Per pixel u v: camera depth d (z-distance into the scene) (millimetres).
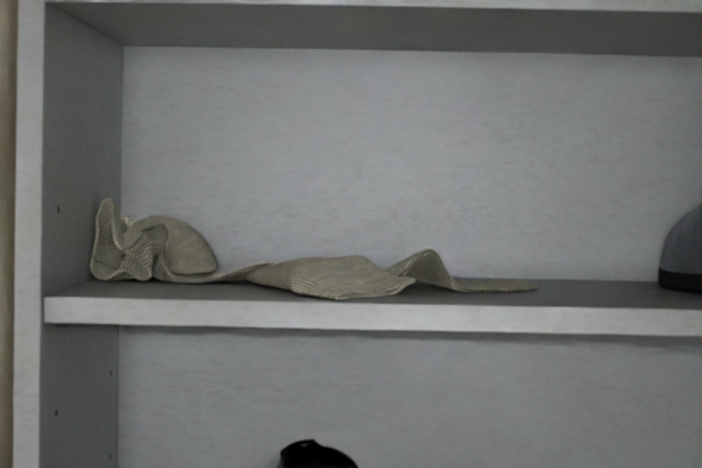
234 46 1215
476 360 1234
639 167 1225
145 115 1232
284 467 1017
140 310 941
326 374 1237
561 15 954
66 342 1021
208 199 1234
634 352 1230
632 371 1231
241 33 1109
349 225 1232
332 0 925
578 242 1228
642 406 1232
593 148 1225
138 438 1242
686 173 1224
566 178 1227
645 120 1224
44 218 944
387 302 946
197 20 1026
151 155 1234
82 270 1074
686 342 1229
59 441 1002
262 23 1038
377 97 1228
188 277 1104
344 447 1239
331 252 1233
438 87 1226
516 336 1232
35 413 938
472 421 1235
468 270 1231
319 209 1232
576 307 935
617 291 1090
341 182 1231
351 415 1237
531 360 1233
